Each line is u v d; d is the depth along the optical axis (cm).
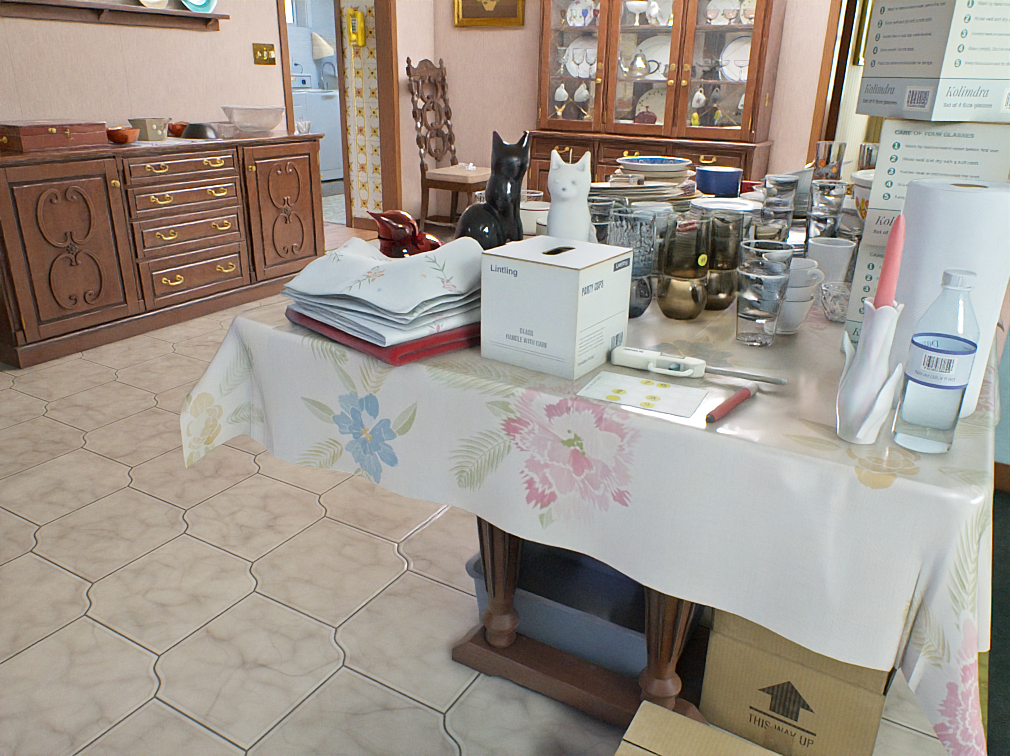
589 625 157.2
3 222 298.3
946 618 84.2
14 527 208.4
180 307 373.4
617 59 475.9
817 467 87.4
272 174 406.1
